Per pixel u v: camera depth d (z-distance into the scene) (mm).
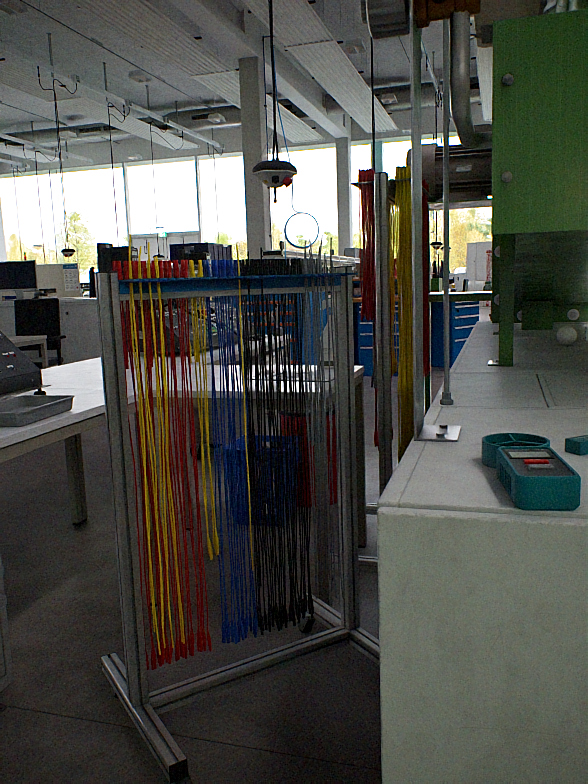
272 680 1884
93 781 1521
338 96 17427
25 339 5431
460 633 679
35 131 23106
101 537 3014
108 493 3659
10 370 2149
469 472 794
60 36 15232
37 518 3296
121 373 1490
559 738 667
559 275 1953
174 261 1598
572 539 634
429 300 3524
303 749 1602
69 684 1899
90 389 2317
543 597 650
